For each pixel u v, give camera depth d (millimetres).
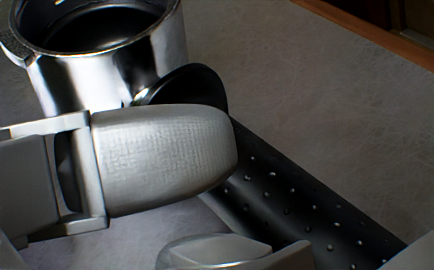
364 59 394
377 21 2092
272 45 418
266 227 276
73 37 364
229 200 287
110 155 203
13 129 203
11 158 189
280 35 423
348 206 273
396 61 389
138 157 203
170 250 182
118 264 328
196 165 207
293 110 377
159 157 204
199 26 444
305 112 374
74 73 316
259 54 414
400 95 370
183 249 180
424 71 379
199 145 207
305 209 271
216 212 297
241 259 161
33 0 346
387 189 329
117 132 203
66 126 203
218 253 170
